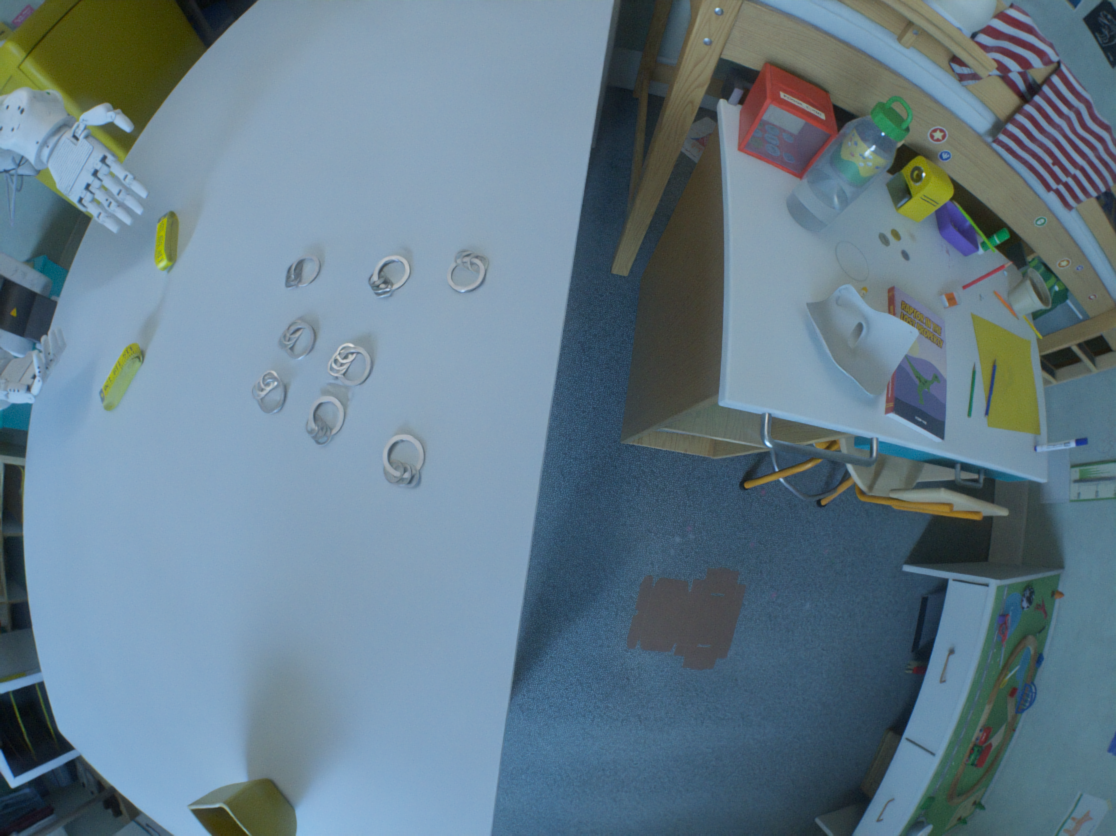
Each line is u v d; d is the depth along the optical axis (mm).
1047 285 495
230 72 389
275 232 339
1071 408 765
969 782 545
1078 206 262
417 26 401
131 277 326
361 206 346
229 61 396
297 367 320
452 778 271
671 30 1027
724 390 423
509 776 964
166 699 254
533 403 324
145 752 230
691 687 1033
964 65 219
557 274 341
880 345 428
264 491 302
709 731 1010
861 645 1064
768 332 432
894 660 1055
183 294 325
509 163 359
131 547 280
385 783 265
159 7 461
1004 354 462
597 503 1106
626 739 1000
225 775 245
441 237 343
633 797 962
